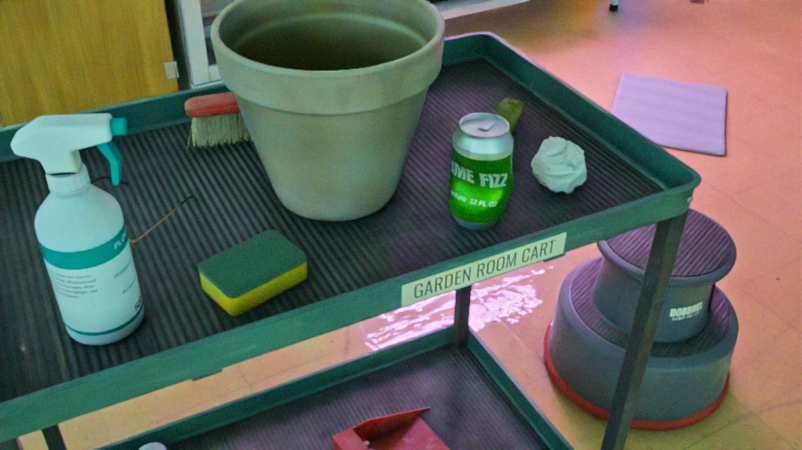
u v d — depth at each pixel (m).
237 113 1.065
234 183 1.004
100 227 0.709
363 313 0.807
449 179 1.018
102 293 0.740
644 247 1.639
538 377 1.844
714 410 1.756
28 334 0.787
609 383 1.691
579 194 0.996
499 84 1.231
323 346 1.913
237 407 1.490
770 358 1.902
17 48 2.349
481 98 1.194
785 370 1.871
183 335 0.789
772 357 1.905
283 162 0.878
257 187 0.998
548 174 0.964
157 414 1.742
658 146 1.015
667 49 3.294
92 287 0.732
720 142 2.668
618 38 3.375
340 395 1.550
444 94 1.202
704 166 2.579
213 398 1.780
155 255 0.888
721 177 2.529
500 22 3.492
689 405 1.698
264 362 1.869
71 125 0.666
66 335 0.787
